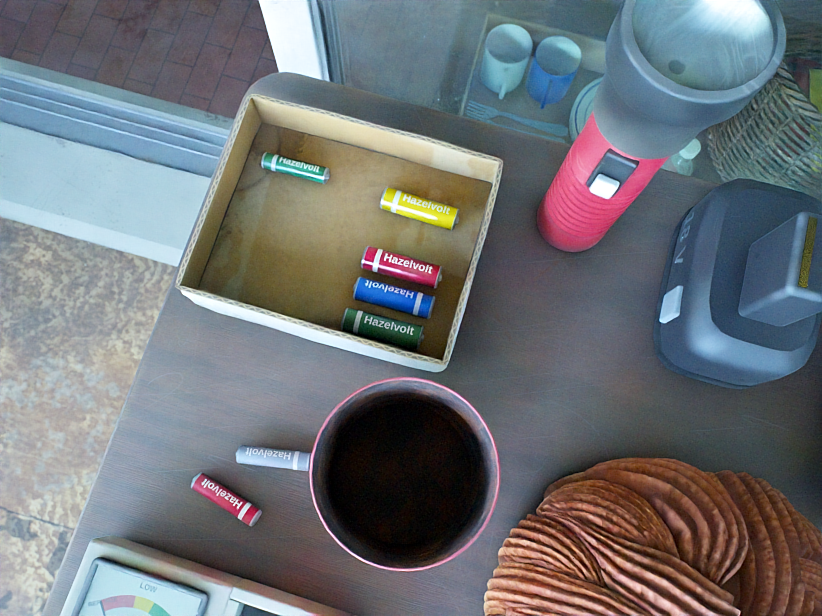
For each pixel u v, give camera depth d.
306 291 0.420
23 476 1.098
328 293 0.420
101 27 1.294
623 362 0.414
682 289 0.380
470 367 0.413
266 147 0.443
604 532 0.342
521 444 0.402
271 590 0.372
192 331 0.418
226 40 1.287
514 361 0.414
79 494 1.091
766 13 0.252
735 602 0.329
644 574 0.323
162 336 0.417
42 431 1.115
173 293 0.424
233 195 0.439
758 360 0.356
